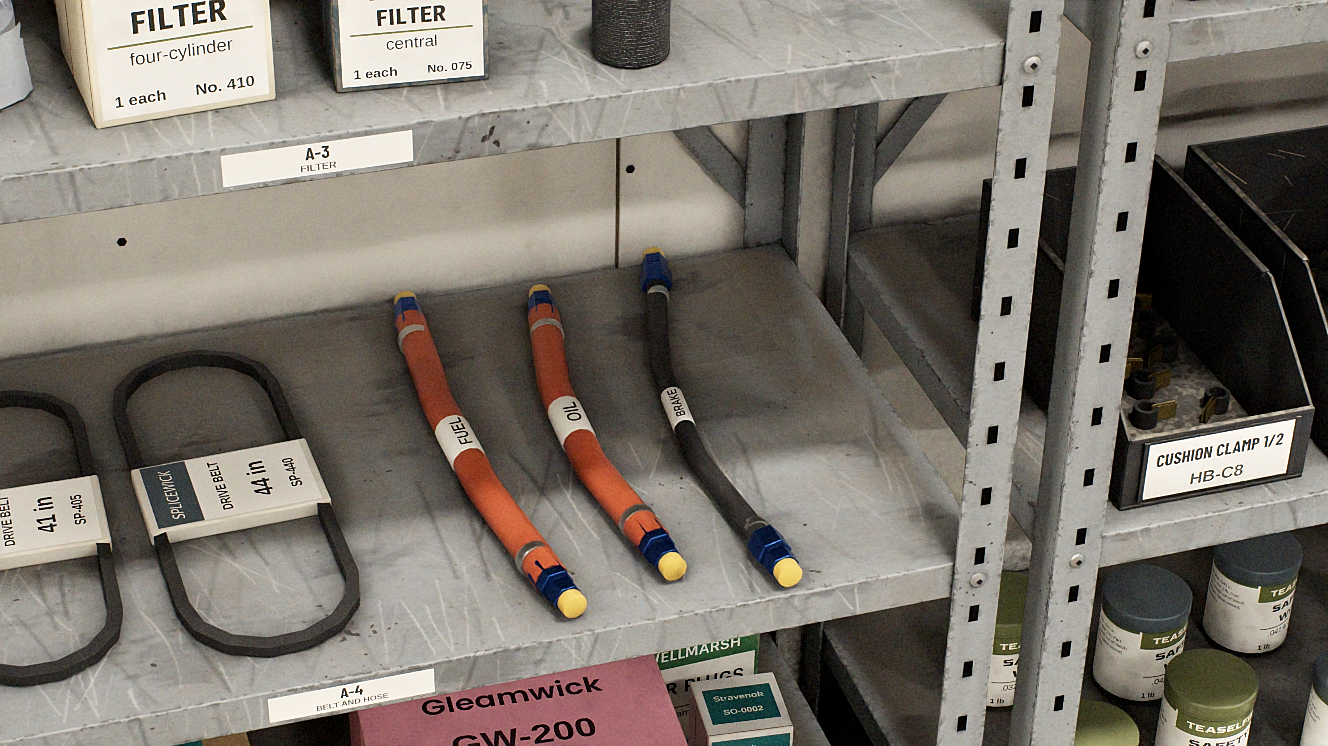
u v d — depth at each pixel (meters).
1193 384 2.012
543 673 1.767
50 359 2.021
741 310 2.096
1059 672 1.914
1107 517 1.876
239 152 1.487
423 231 2.091
